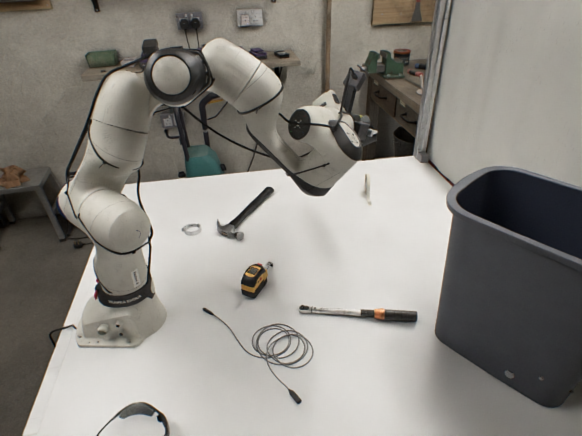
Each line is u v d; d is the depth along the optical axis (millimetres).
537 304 745
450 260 865
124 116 801
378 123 2972
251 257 1280
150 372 941
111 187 893
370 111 2752
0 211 2629
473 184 878
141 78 821
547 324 749
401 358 956
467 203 892
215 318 1074
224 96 861
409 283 1165
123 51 2419
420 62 2635
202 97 2649
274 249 1311
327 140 914
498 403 856
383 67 2333
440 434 806
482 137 1403
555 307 721
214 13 2395
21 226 2797
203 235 1384
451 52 1535
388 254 1275
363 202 1533
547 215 894
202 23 2374
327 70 2610
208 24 2421
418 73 2133
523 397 865
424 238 1339
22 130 2560
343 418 839
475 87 1422
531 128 1167
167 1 2318
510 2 1188
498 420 825
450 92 1578
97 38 2357
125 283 938
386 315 1037
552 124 1102
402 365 940
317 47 2604
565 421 819
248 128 924
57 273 2378
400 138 2841
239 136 2839
